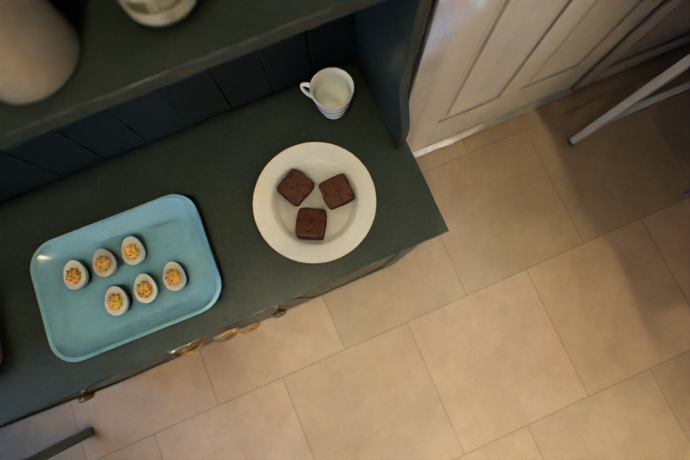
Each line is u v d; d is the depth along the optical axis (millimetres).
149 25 360
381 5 524
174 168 745
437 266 1628
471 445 1522
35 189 739
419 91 1080
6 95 343
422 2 420
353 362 1570
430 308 1602
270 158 748
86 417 1538
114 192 738
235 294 709
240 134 756
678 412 1540
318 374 1562
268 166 726
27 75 332
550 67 1392
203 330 699
